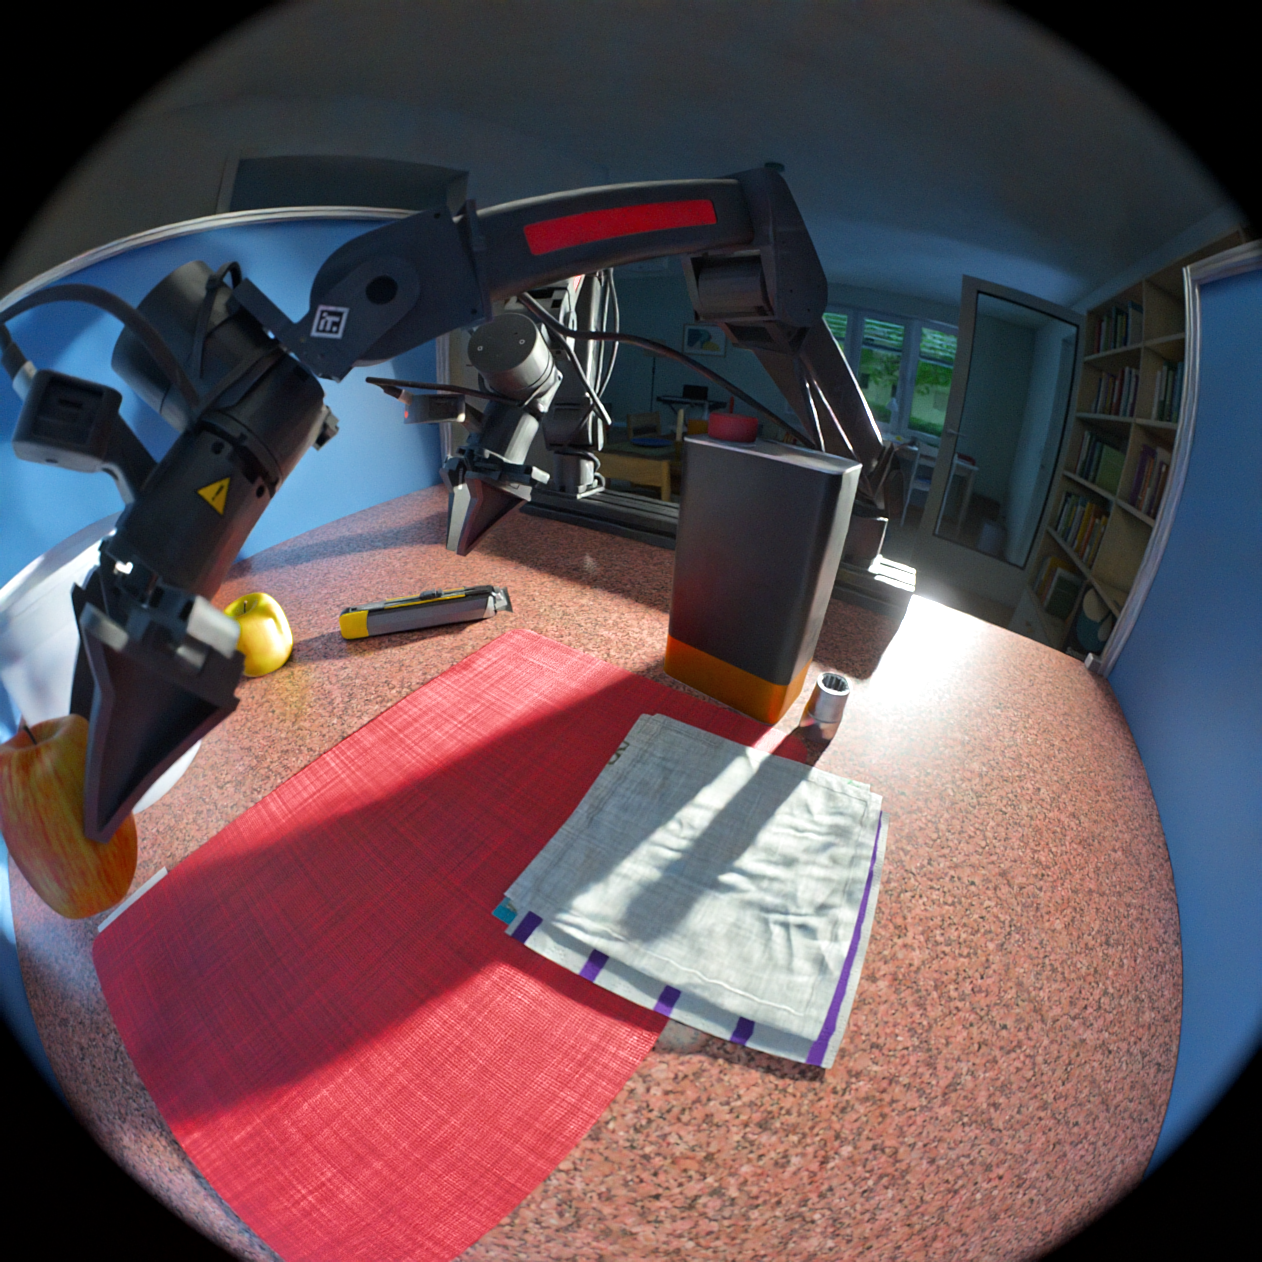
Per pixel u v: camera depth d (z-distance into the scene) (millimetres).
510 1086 128
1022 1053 111
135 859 87
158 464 99
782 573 280
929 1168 72
